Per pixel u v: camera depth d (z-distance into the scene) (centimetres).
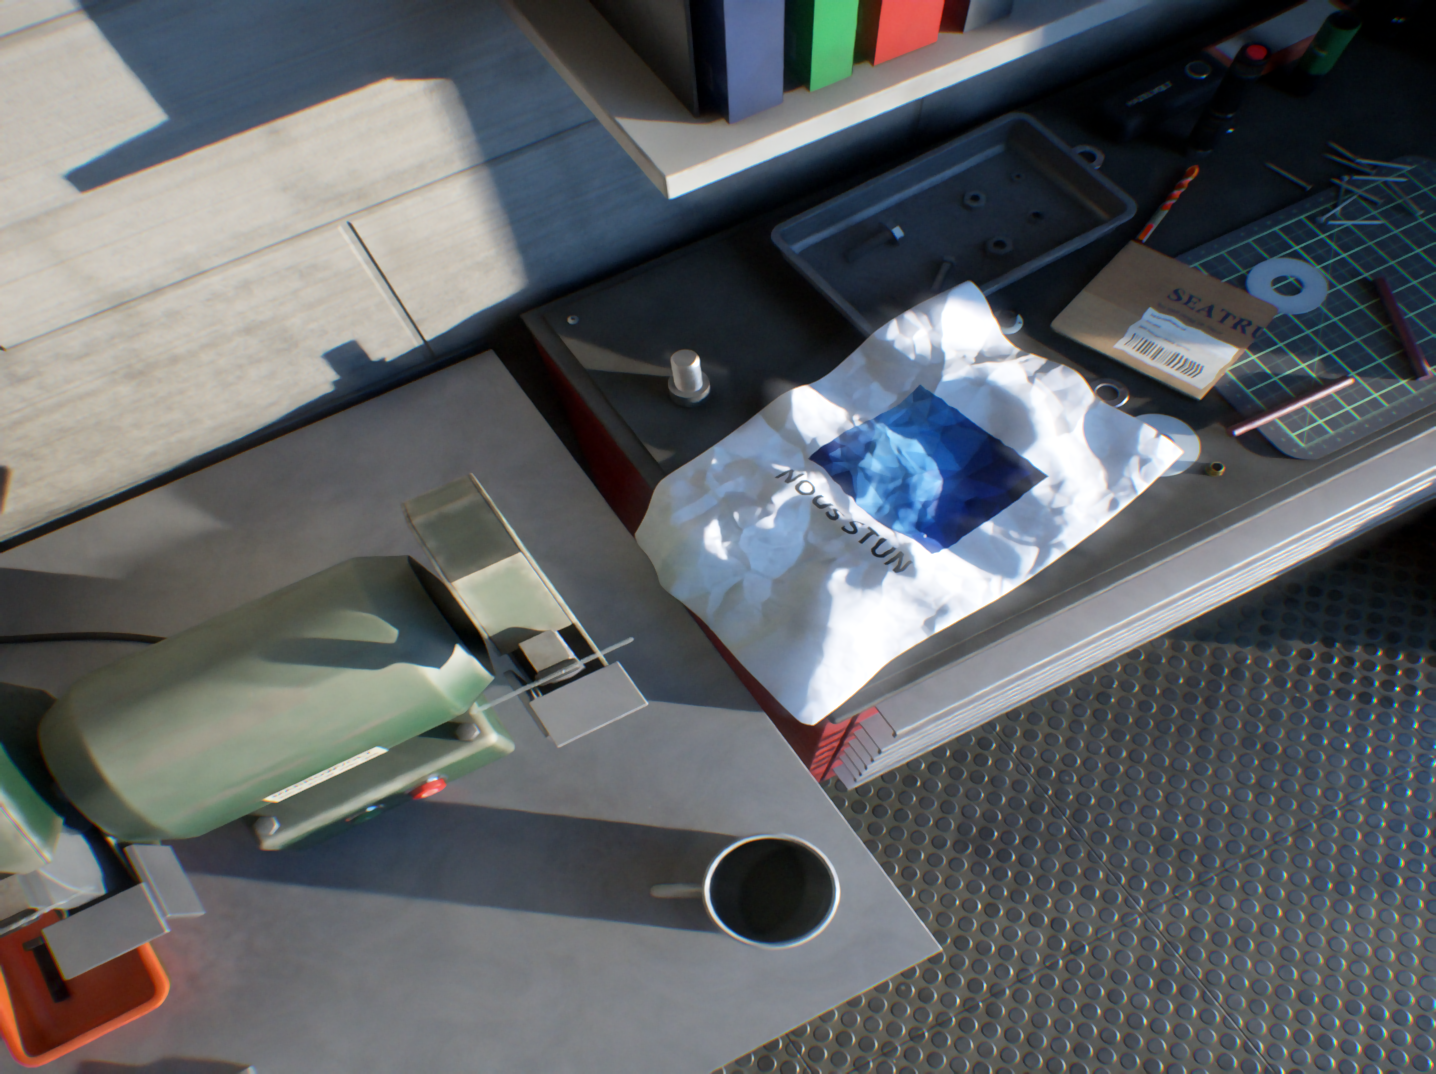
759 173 97.1
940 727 106.9
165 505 95.6
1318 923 164.9
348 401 99.9
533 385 112.6
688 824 85.2
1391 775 172.3
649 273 97.3
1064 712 176.8
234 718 66.2
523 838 85.1
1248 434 90.6
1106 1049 159.4
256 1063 79.8
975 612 85.7
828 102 60.2
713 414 92.2
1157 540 87.5
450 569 66.8
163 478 97.6
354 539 94.2
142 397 86.4
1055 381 90.4
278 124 68.8
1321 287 94.7
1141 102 99.1
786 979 81.1
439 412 98.3
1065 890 167.2
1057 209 98.3
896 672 84.1
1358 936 164.1
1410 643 179.7
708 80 58.3
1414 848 168.4
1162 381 91.8
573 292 97.3
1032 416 88.6
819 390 92.1
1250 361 92.6
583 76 61.2
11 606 92.6
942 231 97.8
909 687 84.3
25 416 82.2
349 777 79.6
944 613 84.8
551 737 72.2
